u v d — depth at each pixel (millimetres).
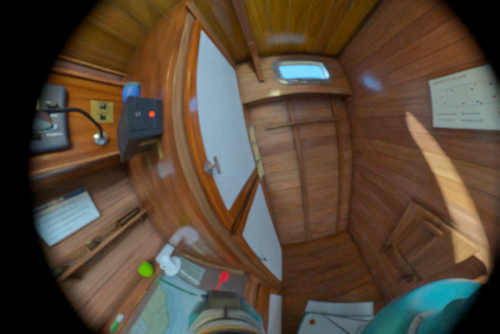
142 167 139
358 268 441
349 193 984
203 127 207
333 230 1054
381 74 172
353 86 478
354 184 905
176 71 84
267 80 572
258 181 640
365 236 608
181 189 143
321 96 684
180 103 132
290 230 1103
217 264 261
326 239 1014
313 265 730
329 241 967
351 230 914
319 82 543
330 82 530
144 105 52
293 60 474
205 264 255
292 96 676
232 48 320
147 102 56
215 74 234
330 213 1040
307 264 767
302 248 1005
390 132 320
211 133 242
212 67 204
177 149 141
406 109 140
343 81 508
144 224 210
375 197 556
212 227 196
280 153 908
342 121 776
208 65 178
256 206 514
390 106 241
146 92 71
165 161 128
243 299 70
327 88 558
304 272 676
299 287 510
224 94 322
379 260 292
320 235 1074
